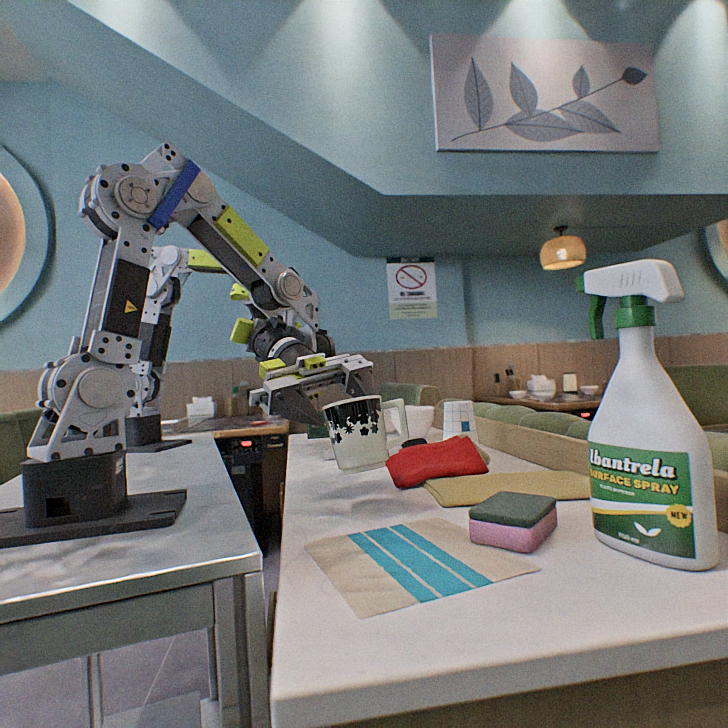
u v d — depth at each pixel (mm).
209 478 696
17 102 3601
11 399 3525
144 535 451
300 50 2522
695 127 2870
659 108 2837
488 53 2649
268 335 695
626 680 304
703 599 337
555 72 2708
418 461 752
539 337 4187
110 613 352
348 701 269
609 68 2760
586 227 3432
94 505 476
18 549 432
